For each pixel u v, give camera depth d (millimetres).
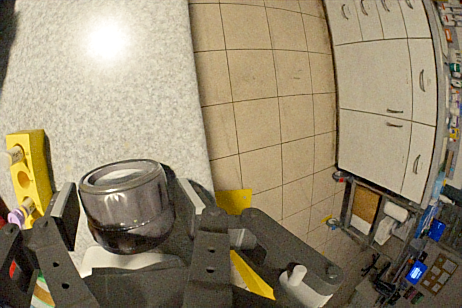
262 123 1185
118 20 107
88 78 112
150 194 98
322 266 61
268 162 1271
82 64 107
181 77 136
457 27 373
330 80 1291
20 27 69
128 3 105
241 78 1069
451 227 2403
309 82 1229
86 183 94
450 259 1277
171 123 142
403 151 807
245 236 91
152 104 134
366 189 1329
